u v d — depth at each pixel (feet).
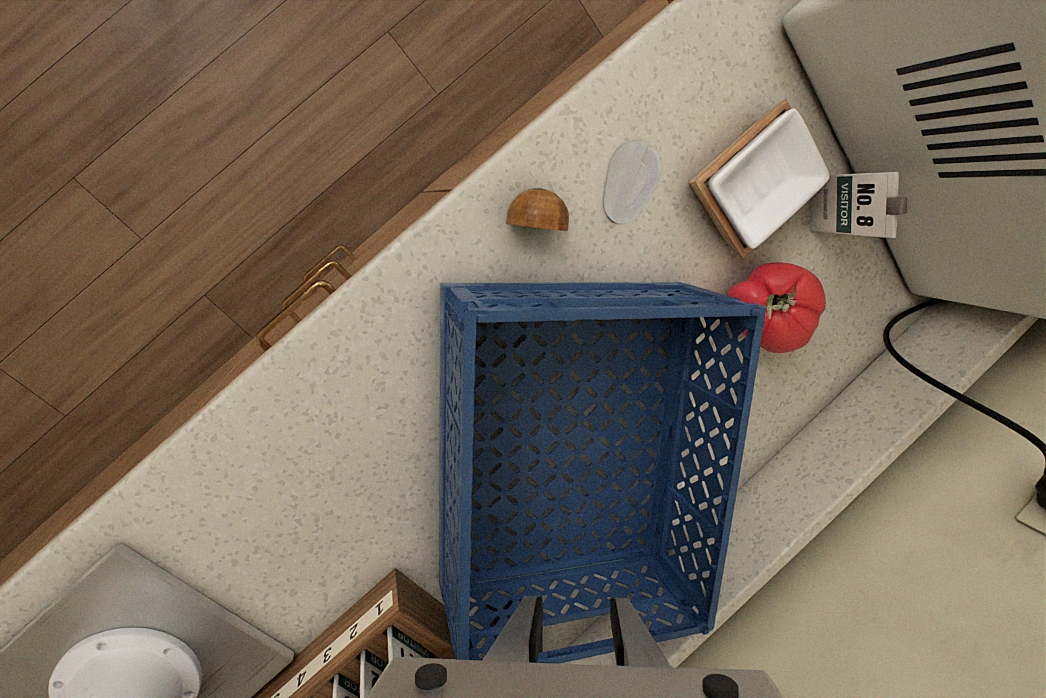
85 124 3.615
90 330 3.922
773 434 2.073
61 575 1.479
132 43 3.578
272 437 1.548
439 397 1.659
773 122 1.590
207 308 4.105
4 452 3.955
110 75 3.588
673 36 1.585
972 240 1.642
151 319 4.016
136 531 1.507
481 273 1.601
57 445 4.044
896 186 1.537
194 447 1.495
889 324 2.033
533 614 0.552
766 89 1.710
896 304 2.088
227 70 3.767
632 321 1.779
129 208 3.805
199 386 3.847
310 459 1.595
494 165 1.535
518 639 0.484
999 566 1.481
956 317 2.020
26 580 1.456
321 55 3.904
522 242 1.612
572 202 1.624
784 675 1.627
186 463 1.500
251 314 4.204
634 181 1.654
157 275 3.957
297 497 1.612
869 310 2.056
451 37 4.114
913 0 1.276
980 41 1.220
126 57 3.588
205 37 3.684
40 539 2.906
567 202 1.620
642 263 1.738
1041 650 1.284
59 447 4.051
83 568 1.491
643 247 1.725
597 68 1.563
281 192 4.053
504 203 1.569
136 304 3.965
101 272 3.852
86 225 3.758
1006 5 1.123
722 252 1.810
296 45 3.845
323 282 1.869
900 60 1.414
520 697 0.295
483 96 4.284
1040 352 1.849
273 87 3.870
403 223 2.917
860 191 1.651
